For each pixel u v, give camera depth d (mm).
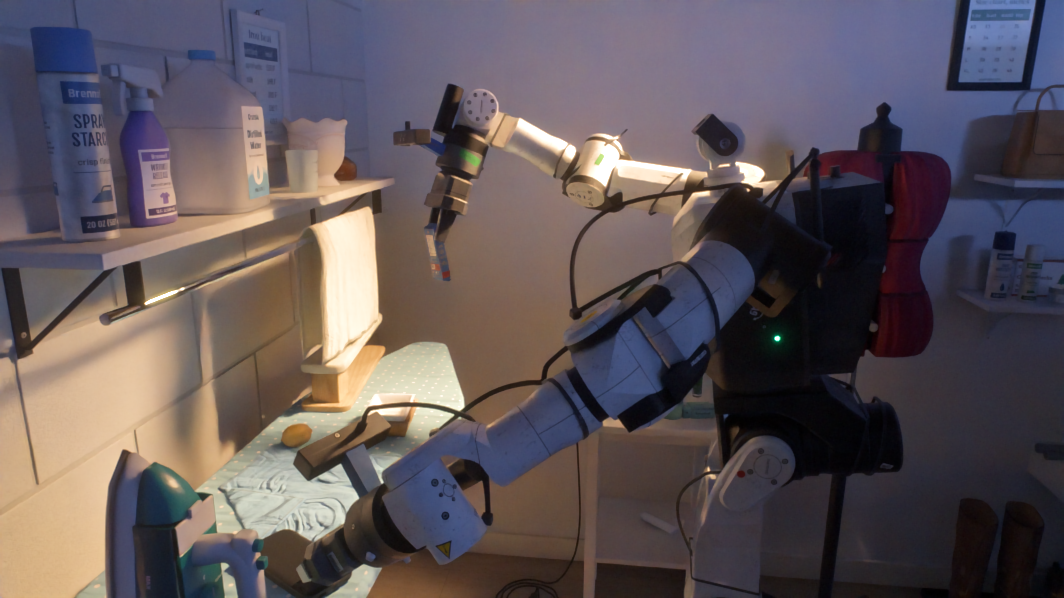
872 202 995
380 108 2214
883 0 1966
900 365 2203
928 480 2281
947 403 2213
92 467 1089
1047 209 2042
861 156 1730
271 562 975
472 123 1334
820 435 1124
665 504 2300
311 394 1583
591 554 2020
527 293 2299
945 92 2002
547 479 2451
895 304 1758
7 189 925
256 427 1591
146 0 1176
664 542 2094
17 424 948
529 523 2501
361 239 1645
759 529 1174
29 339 957
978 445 2233
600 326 744
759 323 1053
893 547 2351
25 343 951
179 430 1307
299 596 921
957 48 1955
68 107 853
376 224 2307
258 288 1579
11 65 920
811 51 2020
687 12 2036
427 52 2155
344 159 1754
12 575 948
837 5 1983
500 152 2200
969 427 2223
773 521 2382
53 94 846
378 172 2264
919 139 2040
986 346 2156
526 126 1379
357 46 2119
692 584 1255
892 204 1717
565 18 2082
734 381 1109
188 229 995
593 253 2240
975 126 2013
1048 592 2158
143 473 738
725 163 1073
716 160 1074
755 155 2107
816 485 2332
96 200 889
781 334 1054
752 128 2090
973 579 2119
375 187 1728
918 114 2024
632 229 2206
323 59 1881
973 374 2181
